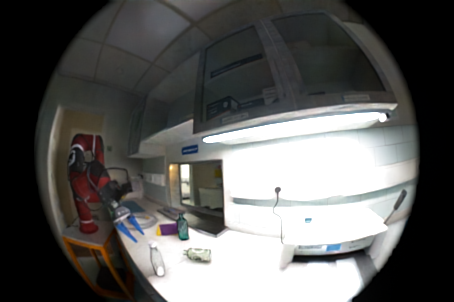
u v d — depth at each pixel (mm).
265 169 648
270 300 162
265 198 592
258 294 198
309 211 492
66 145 954
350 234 210
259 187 615
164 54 906
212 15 555
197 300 175
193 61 717
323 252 234
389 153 246
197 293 207
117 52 632
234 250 482
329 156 470
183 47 871
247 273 312
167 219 837
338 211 404
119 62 774
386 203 219
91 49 378
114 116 1210
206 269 341
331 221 329
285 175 587
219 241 573
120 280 316
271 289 210
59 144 787
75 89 591
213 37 798
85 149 403
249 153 708
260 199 644
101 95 990
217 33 753
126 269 693
